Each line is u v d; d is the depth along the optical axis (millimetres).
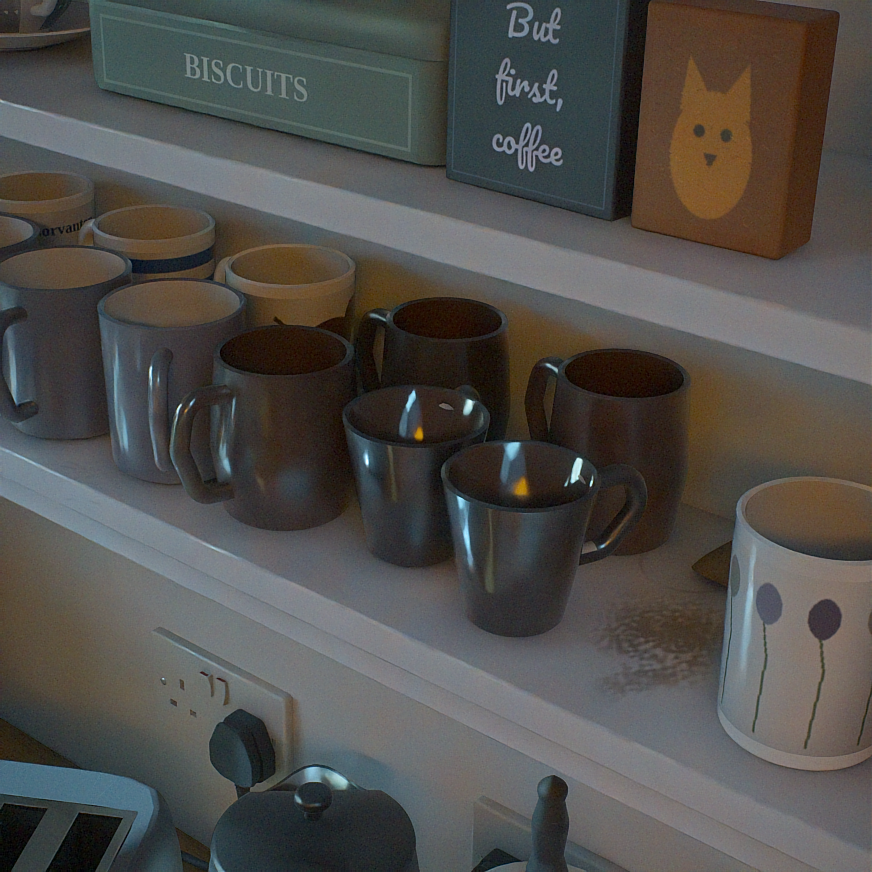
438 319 870
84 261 919
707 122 573
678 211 593
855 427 759
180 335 803
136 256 935
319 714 1123
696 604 746
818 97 564
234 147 704
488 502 737
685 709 668
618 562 781
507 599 699
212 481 850
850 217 629
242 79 726
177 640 1198
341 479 799
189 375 814
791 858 627
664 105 581
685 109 577
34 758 1371
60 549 1272
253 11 705
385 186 653
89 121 740
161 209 997
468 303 863
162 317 876
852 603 590
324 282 872
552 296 851
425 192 647
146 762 1296
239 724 1151
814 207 640
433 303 865
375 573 765
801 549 660
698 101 572
